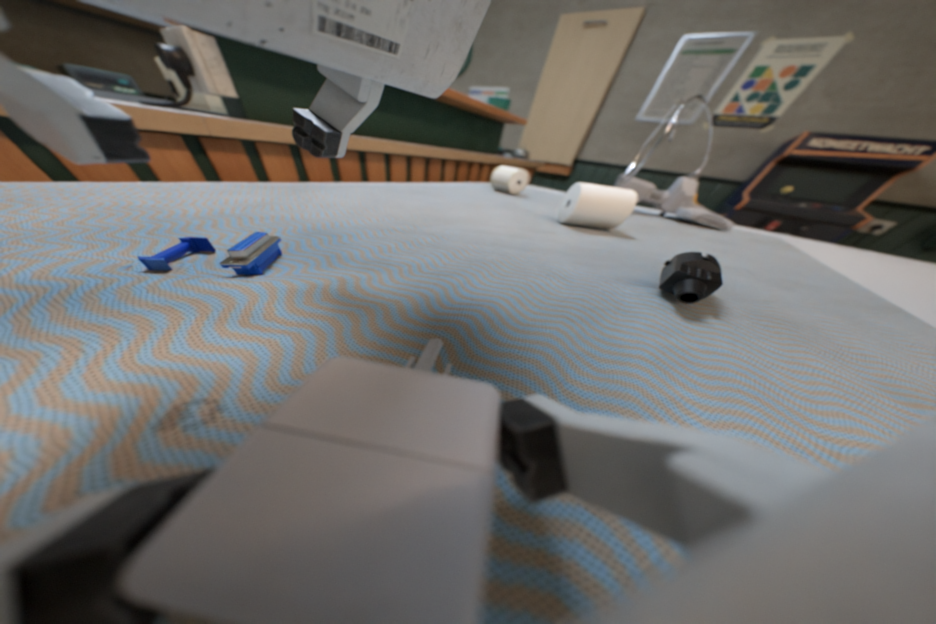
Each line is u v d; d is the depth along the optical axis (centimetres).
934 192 122.5
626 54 149.8
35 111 5.5
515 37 172.0
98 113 6.1
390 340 11.4
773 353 14.6
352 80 10.0
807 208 116.9
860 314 21.7
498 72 188.3
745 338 15.6
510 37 173.4
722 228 52.3
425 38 9.5
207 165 39.1
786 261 35.8
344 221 25.9
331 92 10.9
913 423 11.1
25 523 5.3
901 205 129.4
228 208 24.8
